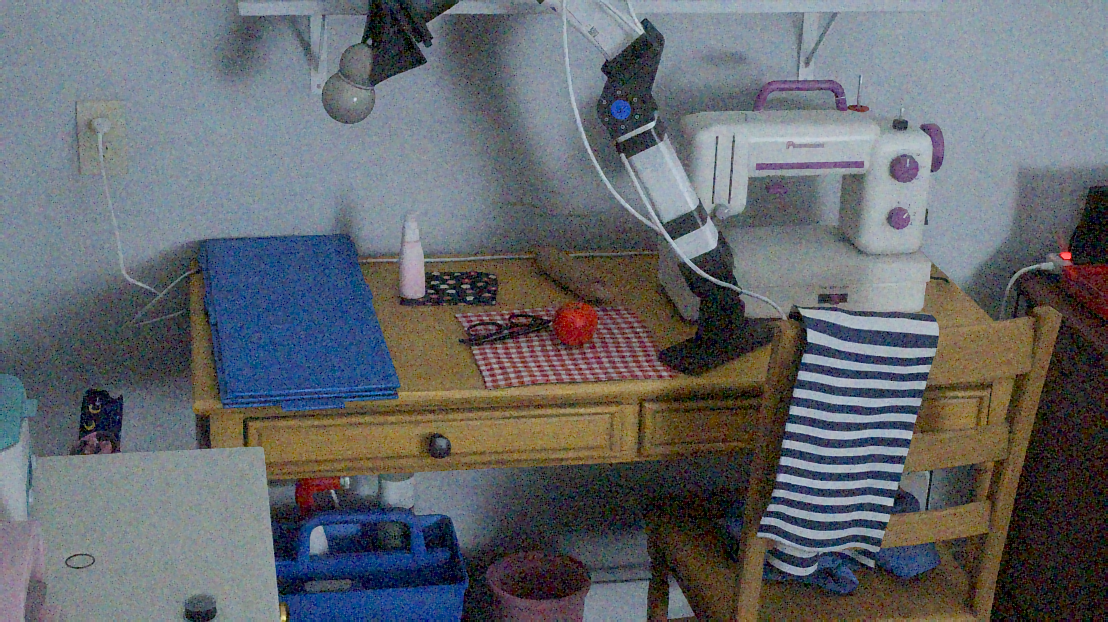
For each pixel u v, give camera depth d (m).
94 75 2.758
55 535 2.063
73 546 2.042
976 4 2.969
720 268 2.538
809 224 3.058
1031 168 3.094
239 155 2.842
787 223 3.050
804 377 2.276
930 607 2.599
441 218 2.939
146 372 2.944
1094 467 2.905
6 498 1.998
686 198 2.518
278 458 2.462
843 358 2.282
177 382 2.960
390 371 2.451
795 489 2.334
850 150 2.672
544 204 2.961
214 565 2.015
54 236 2.837
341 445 2.471
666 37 2.896
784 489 2.334
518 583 3.117
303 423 2.446
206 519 2.109
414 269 2.727
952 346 2.328
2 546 1.856
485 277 2.837
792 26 2.927
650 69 2.438
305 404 2.385
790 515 2.348
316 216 2.900
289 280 2.730
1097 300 2.884
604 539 3.207
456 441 2.500
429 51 2.836
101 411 2.623
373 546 2.976
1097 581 2.898
